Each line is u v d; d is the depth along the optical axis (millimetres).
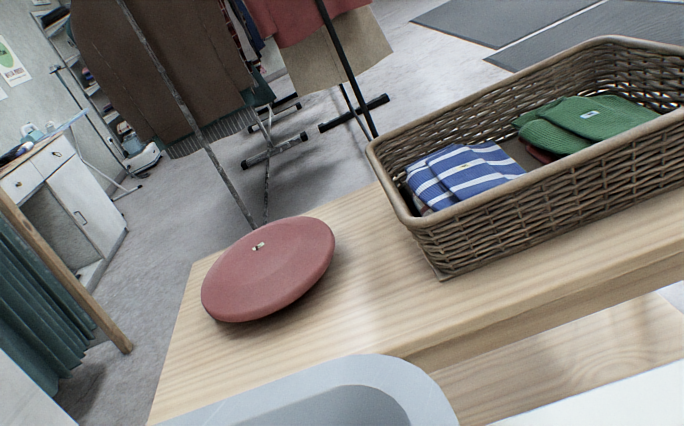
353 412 158
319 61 2046
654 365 835
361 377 153
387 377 149
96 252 3052
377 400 150
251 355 677
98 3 1747
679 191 557
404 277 664
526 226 579
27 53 4458
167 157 5140
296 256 727
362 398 154
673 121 507
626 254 518
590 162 534
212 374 681
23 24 4600
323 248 733
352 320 640
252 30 4085
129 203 4254
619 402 231
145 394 1770
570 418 236
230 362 685
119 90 1899
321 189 2580
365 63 2048
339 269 755
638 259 515
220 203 3138
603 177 547
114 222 3365
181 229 3072
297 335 667
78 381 2074
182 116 1942
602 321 956
